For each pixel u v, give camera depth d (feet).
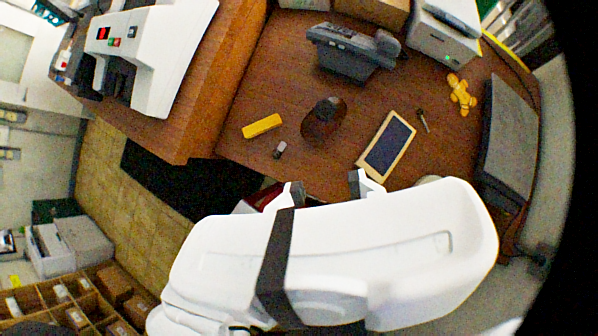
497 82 0.749
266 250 0.308
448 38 0.854
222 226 0.461
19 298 1.821
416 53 1.256
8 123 3.683
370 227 0.287
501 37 1.142
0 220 3.429
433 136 1.179
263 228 0.405
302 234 0.347
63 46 2.782
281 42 1.691
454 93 1.085
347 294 0.191
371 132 1.380
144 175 5.488
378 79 1.382
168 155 1.382
